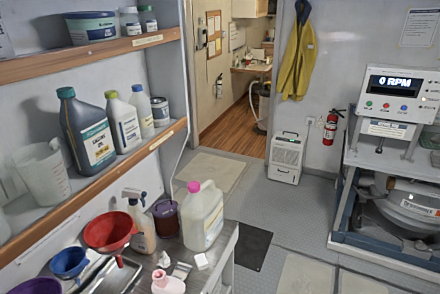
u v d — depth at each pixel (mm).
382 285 1889
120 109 752
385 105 1582
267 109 3768
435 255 2101
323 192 2773
